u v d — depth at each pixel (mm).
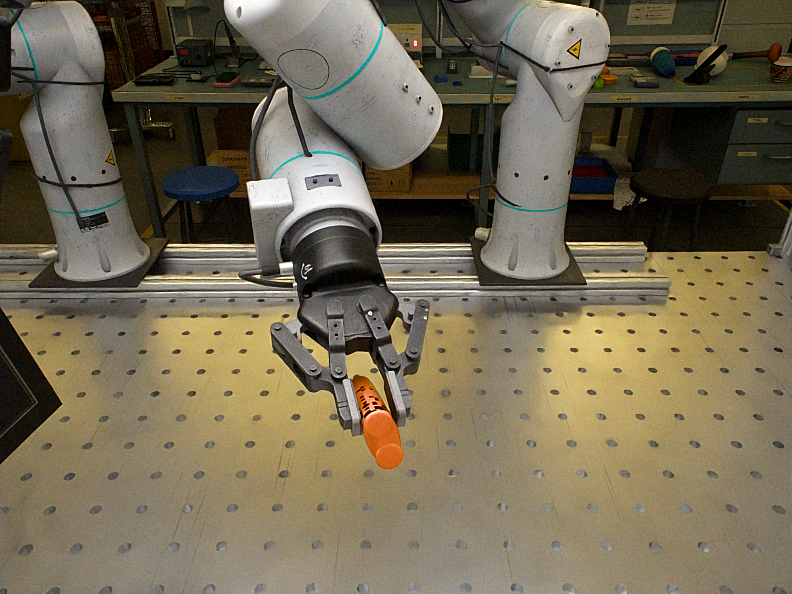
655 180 2493
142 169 2795
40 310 1084
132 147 4430
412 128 592
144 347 990
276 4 472
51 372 938
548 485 747
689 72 2803
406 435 819
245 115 3275
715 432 822
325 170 560
